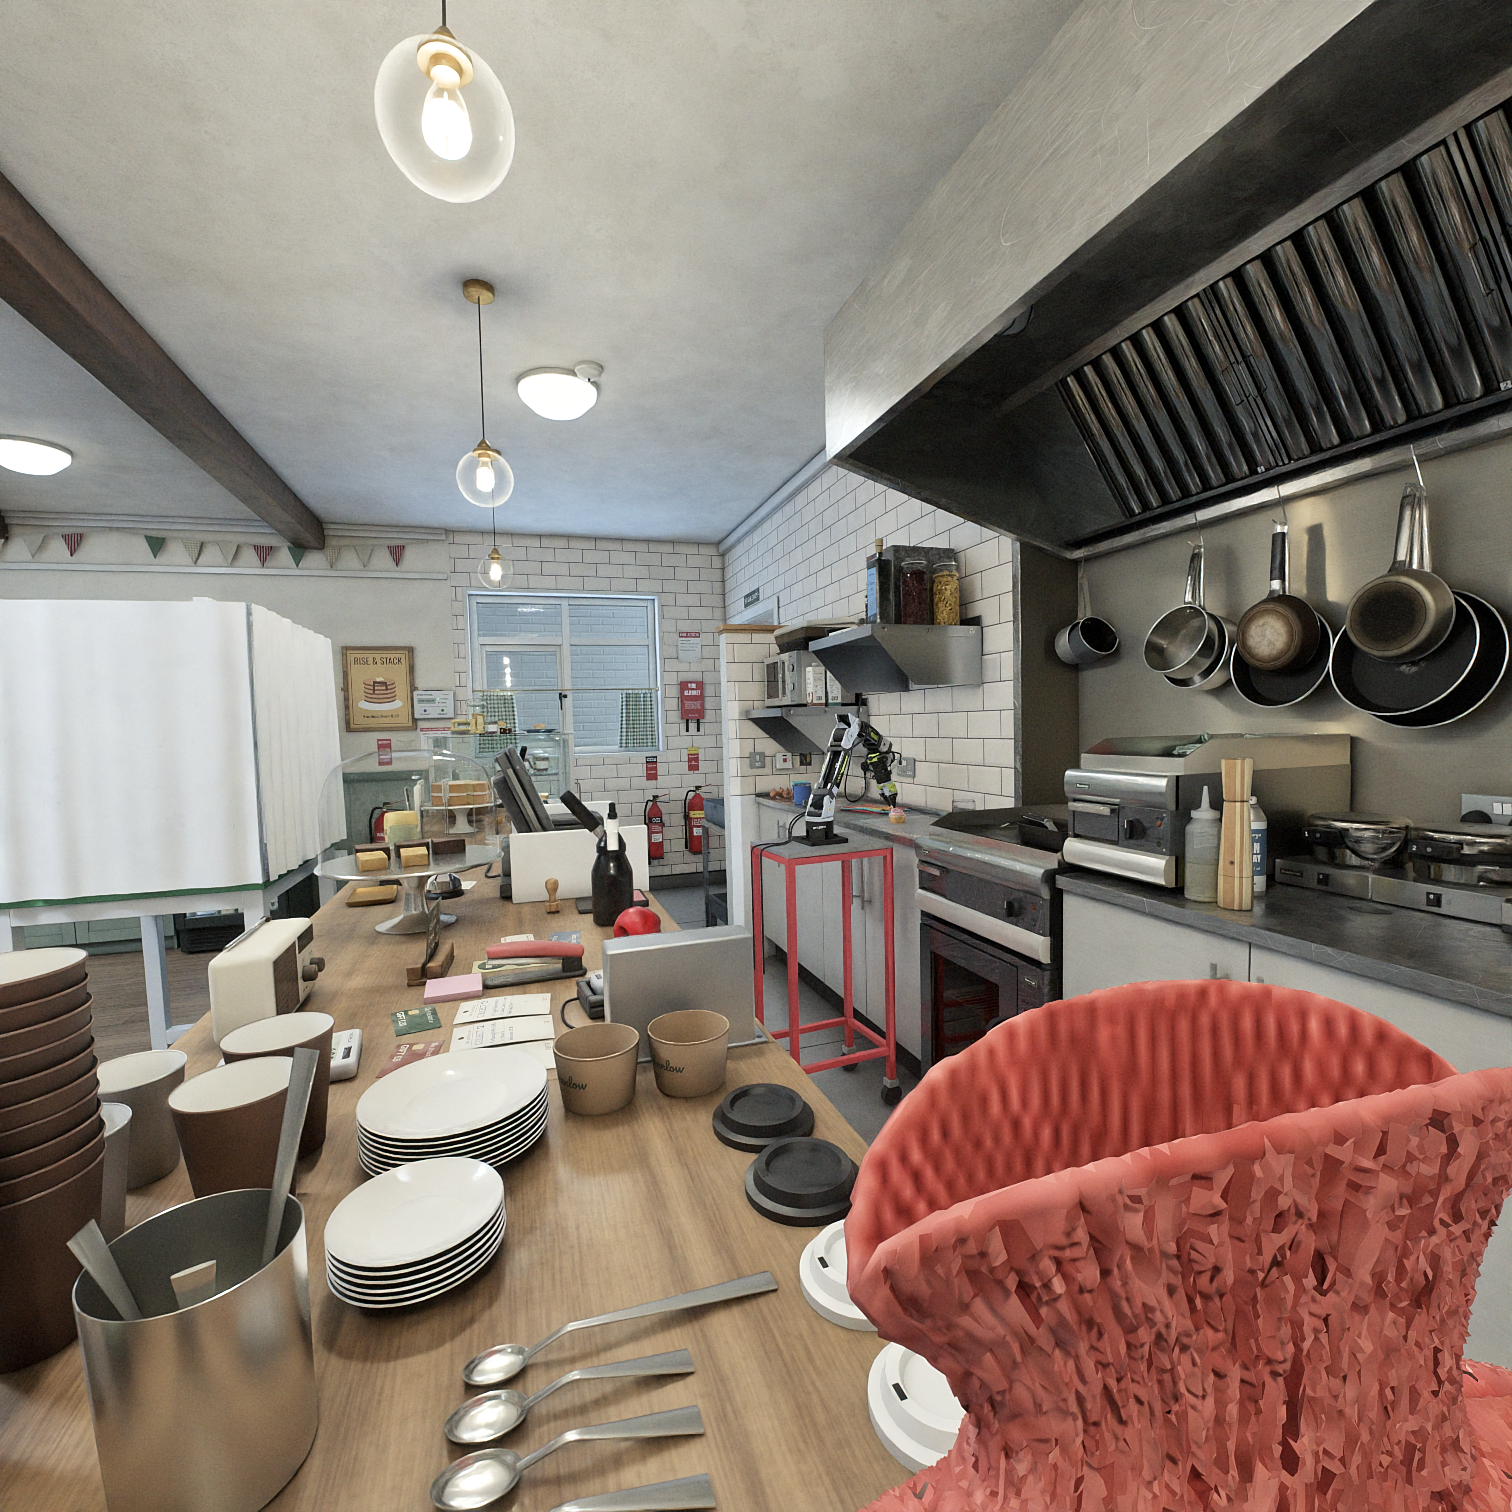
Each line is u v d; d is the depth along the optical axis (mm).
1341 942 1193
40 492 4022
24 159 1697
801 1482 345
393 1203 513
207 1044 867
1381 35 1042
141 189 1823
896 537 3221
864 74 1578
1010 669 2523
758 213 2022
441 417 3291
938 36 1488
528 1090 644
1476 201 1220
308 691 2444
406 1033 889
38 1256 409
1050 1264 75
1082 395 2090
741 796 3940
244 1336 326
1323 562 1750
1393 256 1371
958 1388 86
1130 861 1609
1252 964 1321
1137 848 1607
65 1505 333
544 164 1815
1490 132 1151
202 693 1912
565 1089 696
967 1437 92
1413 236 1312
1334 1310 79
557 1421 380
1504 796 1406
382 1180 526
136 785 1876
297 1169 563
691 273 2291
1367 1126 75
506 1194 575
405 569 5084
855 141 1770
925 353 1667
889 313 1811
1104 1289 76
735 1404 388
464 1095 651
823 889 3166
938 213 1588
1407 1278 81
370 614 5026
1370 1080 114
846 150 1798
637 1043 719
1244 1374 78
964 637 2644
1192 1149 73
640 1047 802
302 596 4888
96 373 2425
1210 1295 75
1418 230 1303
